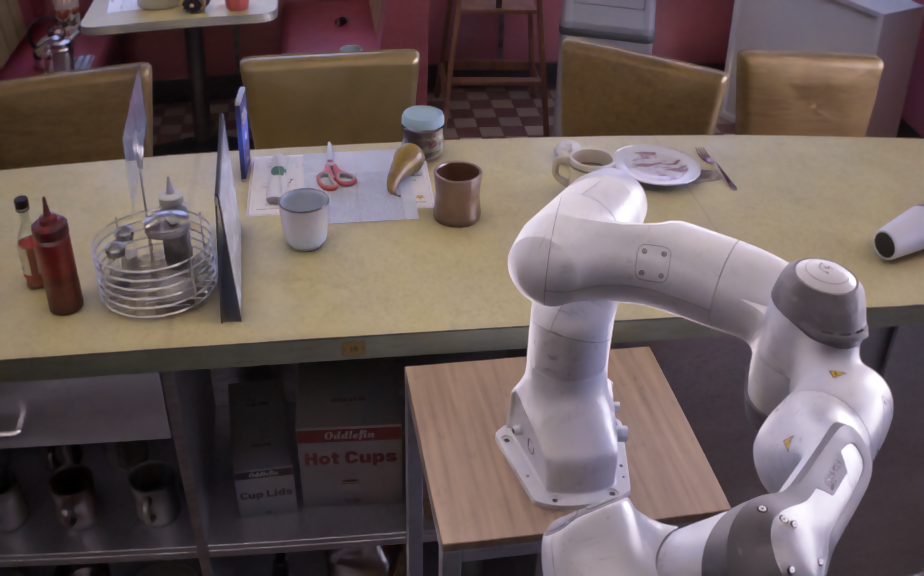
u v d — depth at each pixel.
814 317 1.012
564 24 3.676
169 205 1.626
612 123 2.573
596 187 1.262
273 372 2.128
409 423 1.638
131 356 1.550
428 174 2.019
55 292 1.585
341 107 2.460
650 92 2.485
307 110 2.451
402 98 2.474
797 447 0.877
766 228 1.895
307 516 1.918
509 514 1.353
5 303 1.640
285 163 2.014
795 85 2.583
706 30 4.735
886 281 1.764
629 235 1.188
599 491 1.377
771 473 0.932
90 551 1.823
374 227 1.850
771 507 0.737
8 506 1.816
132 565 2.251
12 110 2.320
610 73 2.510
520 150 2.118
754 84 2.572
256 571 2.255
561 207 1.220
